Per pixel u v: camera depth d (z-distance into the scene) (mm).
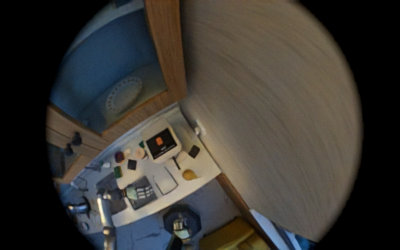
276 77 99
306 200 116
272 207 271
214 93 257
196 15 122
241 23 83
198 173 668
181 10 133
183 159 676
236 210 1290
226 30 109
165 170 661
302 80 70
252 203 476
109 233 237
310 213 104
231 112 238
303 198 124
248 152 262
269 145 175
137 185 598
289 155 136
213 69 201
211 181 1458
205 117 422
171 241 684
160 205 565
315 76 54
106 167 577
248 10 61
